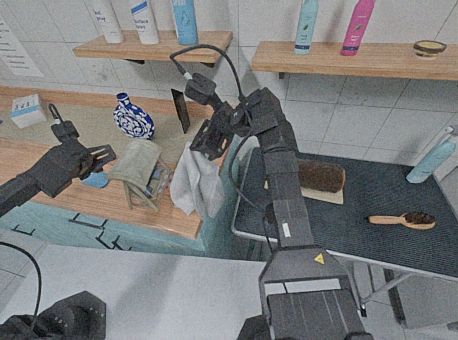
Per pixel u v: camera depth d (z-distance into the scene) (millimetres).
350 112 835
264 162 299
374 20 617
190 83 348
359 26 536
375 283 1257
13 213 1084
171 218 624
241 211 786
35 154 868
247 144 1097
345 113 844
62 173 403
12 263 1464
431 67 512
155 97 1024
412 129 823
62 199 697
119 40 688
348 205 779
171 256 697
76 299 617
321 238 699
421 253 650
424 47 526
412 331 1096
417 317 974
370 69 539
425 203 767
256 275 643
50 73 1081
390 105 778
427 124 795
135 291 631
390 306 1175
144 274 663
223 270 658
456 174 883
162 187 707
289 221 259
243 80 850
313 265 231
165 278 651
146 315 587
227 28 728
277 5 648
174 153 822
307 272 228
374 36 644
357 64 548
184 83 928
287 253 238
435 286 903
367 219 738
